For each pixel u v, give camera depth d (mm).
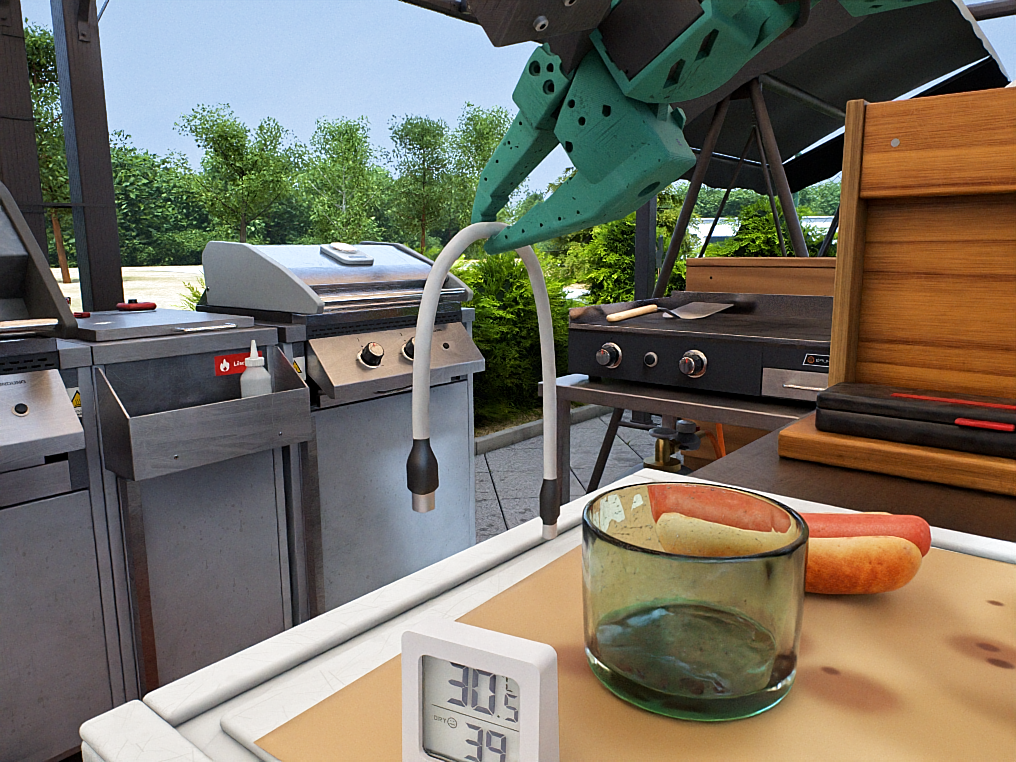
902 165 726
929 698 275
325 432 1946
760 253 4986
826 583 343
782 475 642
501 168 326
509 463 3781
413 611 356
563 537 446
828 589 345
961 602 348
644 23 252
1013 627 325
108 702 1585
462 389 2332
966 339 741
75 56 2052
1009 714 265
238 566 1790
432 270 313
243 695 290
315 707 272
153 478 1609
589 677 290
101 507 1532
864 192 751
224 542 1755
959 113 690
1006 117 668
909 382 779
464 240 323
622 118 275
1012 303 713
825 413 679
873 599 351
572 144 293
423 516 2257
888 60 3052
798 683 285
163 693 282
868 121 740
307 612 1962
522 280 4924
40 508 1445
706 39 256
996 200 710
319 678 291
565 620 334
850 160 750
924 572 380
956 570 382
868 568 332
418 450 314
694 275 2051
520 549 420
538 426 4320
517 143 318
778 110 3163
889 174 734
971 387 744
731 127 3166
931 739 252
